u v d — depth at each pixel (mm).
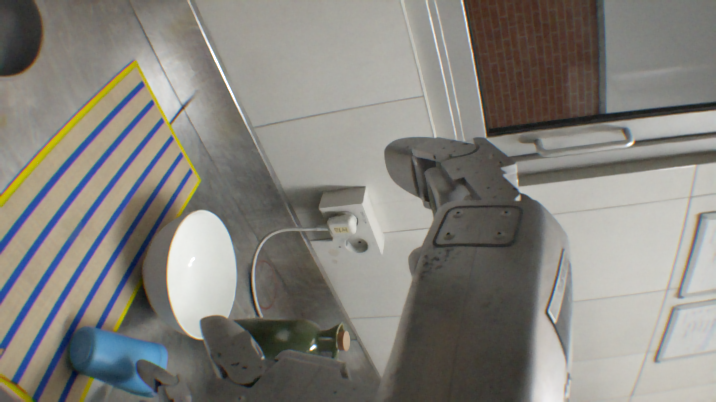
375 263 890
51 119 443
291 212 806
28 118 412
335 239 799
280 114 693
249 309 802
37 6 302
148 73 611
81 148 481
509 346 88
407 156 193
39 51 306
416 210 786
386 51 605
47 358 395
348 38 599
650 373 1058
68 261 446
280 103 680
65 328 427
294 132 712
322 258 901
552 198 729
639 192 694
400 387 92
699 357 993
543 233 110
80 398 425
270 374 128
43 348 393
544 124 693
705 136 638
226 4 584
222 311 617
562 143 700
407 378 92
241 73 654
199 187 707
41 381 381
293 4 576
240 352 140
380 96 652
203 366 653
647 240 759
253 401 119
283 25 597
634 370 1054
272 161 756
